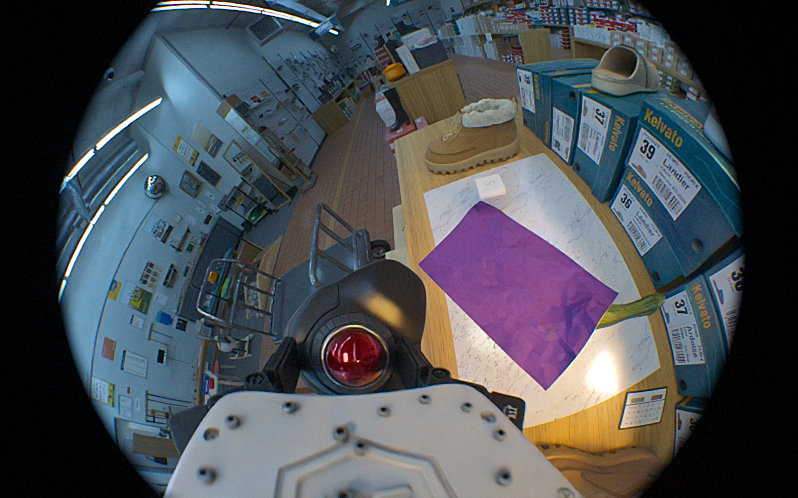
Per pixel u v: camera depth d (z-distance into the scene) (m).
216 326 2.113
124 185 1.242
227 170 2.679
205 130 1.858
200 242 3.109
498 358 0.243
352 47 6.650
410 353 0.104
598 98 0.144
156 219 2.151
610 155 0.178
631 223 0.183
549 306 0.239
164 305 2.055
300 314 0.127
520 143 0.422
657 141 0.075
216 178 2.724
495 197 0.328
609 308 0.164
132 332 1.134
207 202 3.159
